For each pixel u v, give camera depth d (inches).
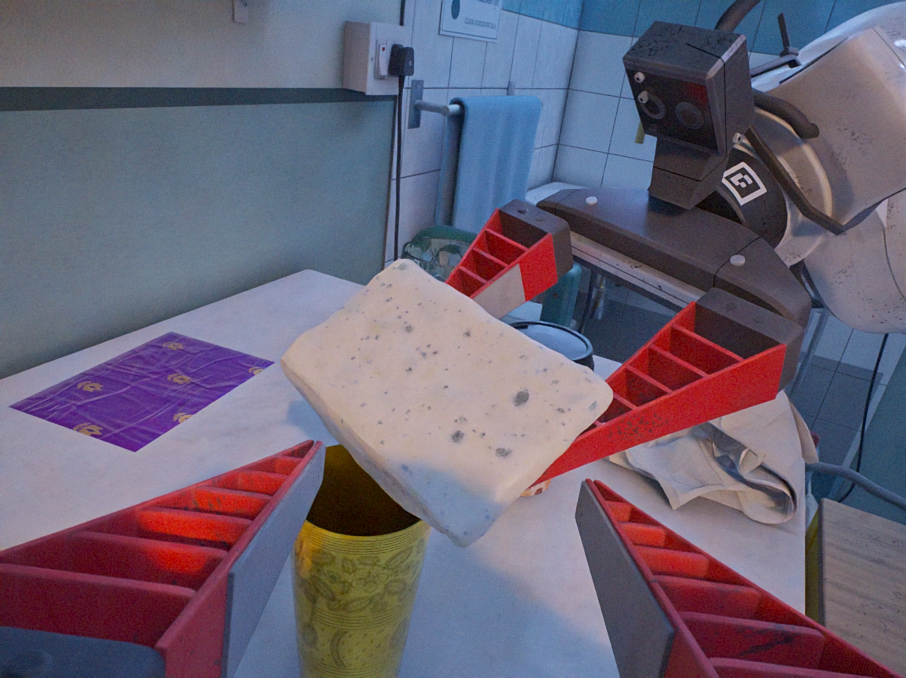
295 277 37.83
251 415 24.32
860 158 10.85
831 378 72.55
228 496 5.36
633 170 74.03
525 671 15.81
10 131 22.70
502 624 17.01
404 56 38.05
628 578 5.23
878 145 10.51
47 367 25.53
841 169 11.22
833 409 73.59
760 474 22.43
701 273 10.94
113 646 3.22
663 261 11.51
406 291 9.72
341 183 40.98
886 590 23.30
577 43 71.98
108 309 28.39
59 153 24.46
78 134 24.90
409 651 15.91
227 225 33.26
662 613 4.51
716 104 9.70
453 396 8.50
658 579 4.97
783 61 12.42
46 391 24.00
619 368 9.93
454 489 7.69
